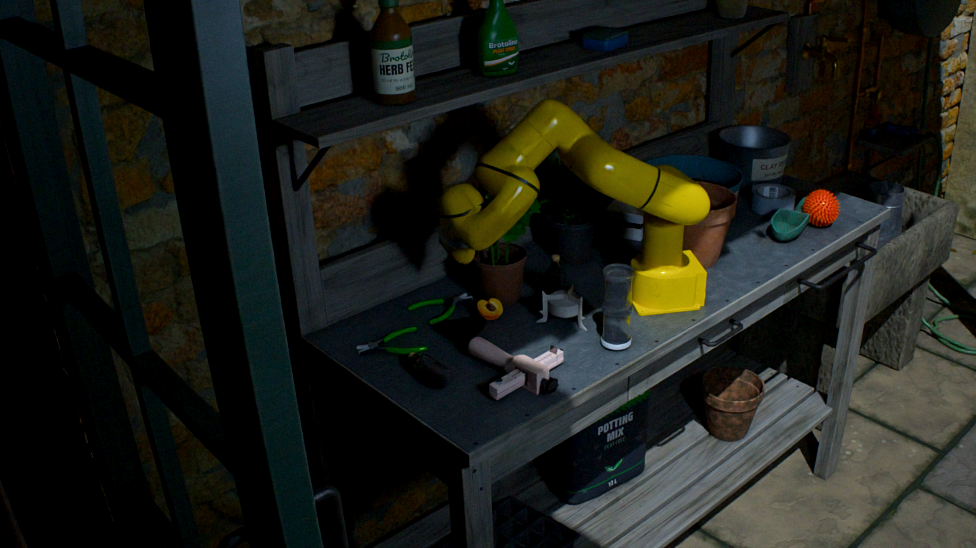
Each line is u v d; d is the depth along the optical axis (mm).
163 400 1058
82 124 977
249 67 1625
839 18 2956
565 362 1697
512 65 1795
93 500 1863
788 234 2086
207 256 767
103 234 1036
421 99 1672
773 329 2881
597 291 1933
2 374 3293
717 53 2459
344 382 1773
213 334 820
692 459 2385
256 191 729
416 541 2150
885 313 3108
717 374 2494
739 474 2321
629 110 2382
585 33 1969
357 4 1738
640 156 2336
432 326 1827
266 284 765
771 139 2446
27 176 1240
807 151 3082
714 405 2382
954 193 4075
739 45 2629
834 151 3239
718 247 1986
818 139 3121
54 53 966
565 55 1929
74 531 2535
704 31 2114
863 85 3231
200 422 988
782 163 2350
